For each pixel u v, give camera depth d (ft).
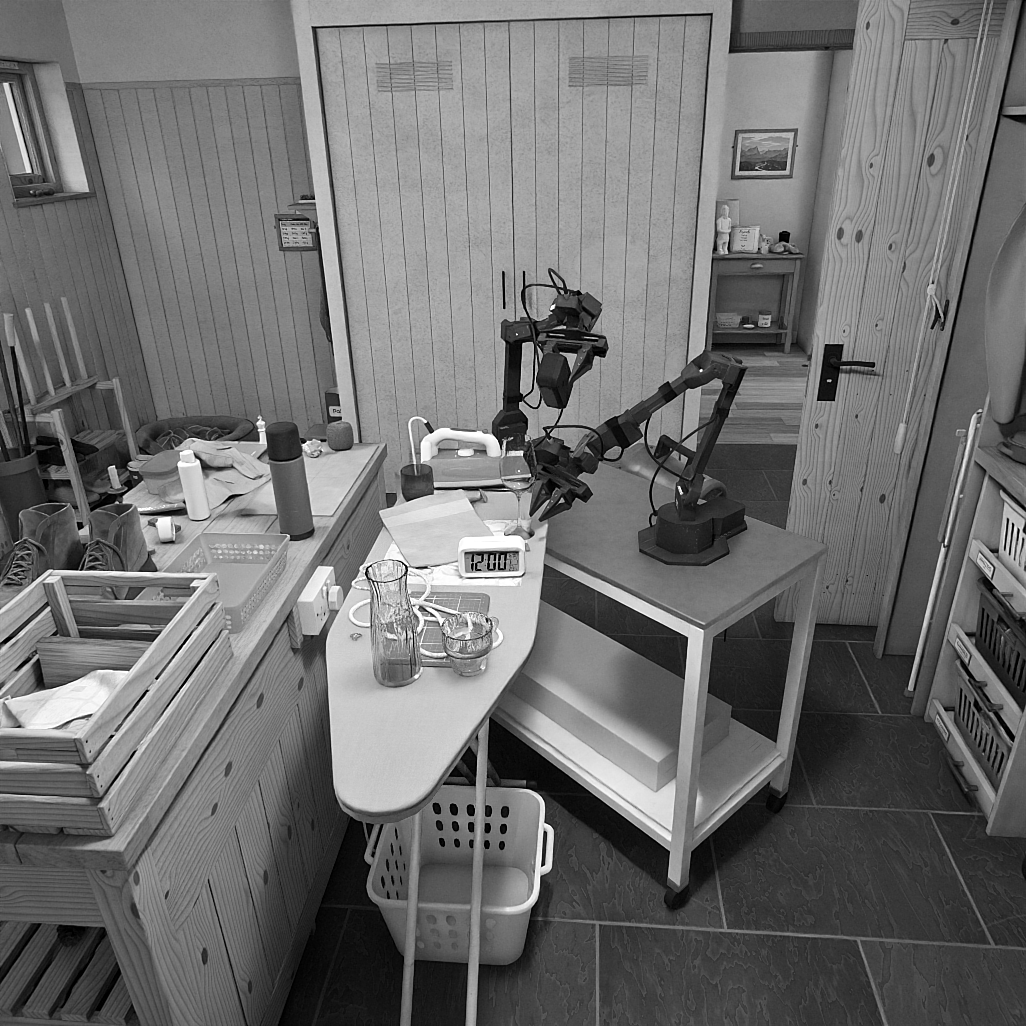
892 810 7.300
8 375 12.082
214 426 15.582
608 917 6.371
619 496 7.017
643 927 6.285
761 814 7.285
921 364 8.466
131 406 15.347
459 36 10.701
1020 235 6.279
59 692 4.180
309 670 5.949
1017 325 6.441
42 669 4.385
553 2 10.337
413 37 10.750
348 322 12.514
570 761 6.984
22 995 4.307
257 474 7.117
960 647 7.577
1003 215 7.280
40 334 12.771
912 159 7.655
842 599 9.786
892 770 7.740
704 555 5.974
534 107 10.993
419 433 13.222
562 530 6.453
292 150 13.831
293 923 5.733
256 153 13.903
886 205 7.852
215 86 13.478
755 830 7.122
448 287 12.149
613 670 7.522
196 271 14.882
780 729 6.909
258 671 5.017
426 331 12.471
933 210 7.823
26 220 12.410
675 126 10.949
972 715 7.602
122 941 3.790
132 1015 4.234
